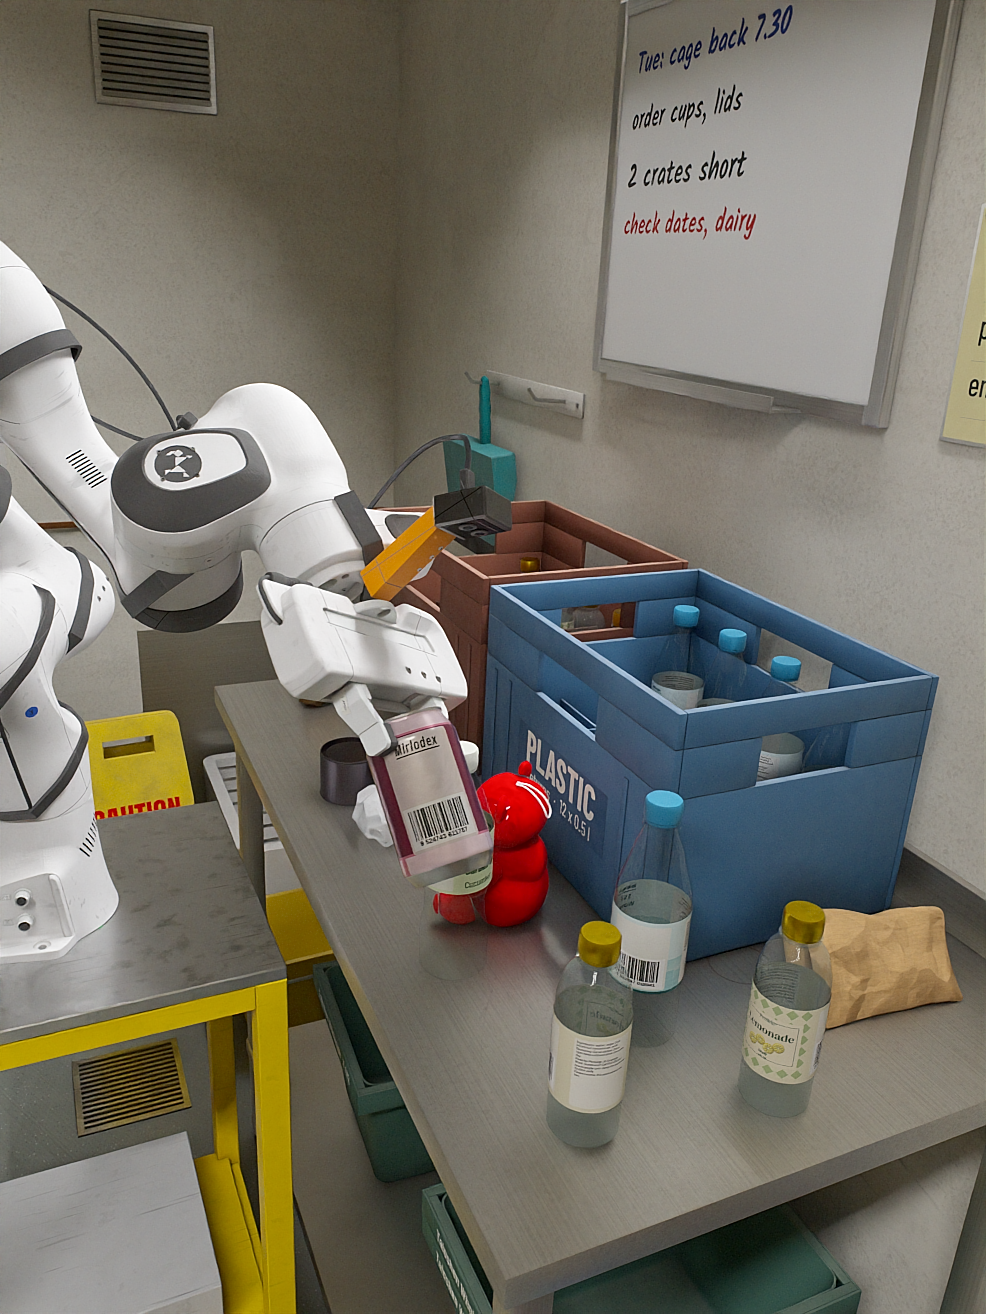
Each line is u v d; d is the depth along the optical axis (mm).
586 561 1726
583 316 1653
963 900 1038
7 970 1044
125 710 2512
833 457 1175
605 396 1616
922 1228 1170
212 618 835
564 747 1084
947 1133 834
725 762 920
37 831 1052
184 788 2161
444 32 2033
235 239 2257
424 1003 923
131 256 2186
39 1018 980
